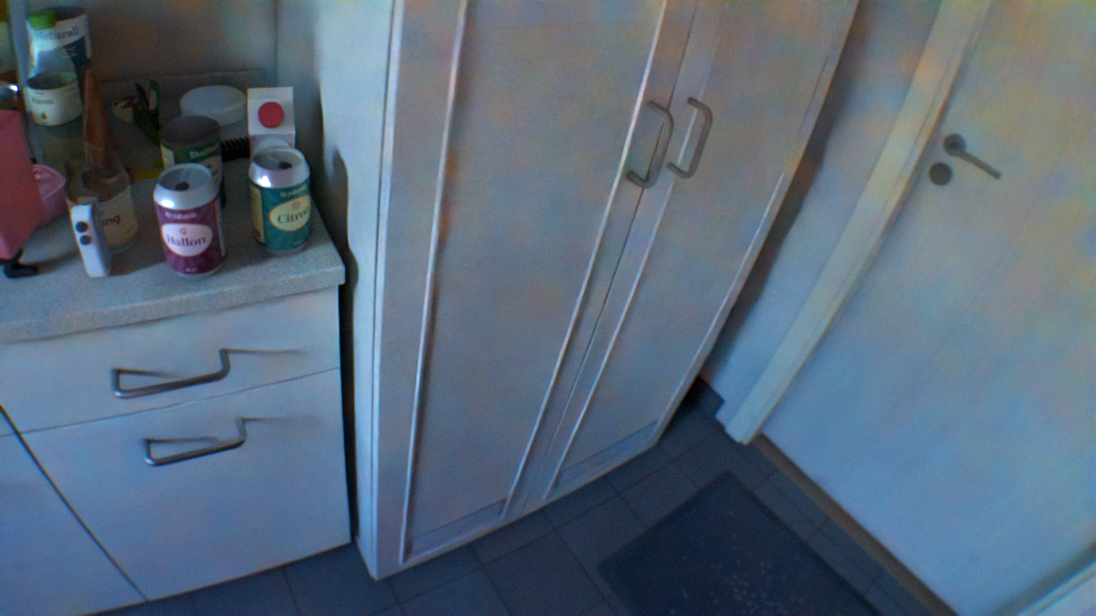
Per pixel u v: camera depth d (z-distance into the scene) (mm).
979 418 881
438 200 528
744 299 1362
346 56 563
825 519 1136
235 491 698
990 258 884
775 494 1213
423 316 597
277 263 574
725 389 1424
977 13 824
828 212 1143
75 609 642
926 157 997
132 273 510
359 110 540
